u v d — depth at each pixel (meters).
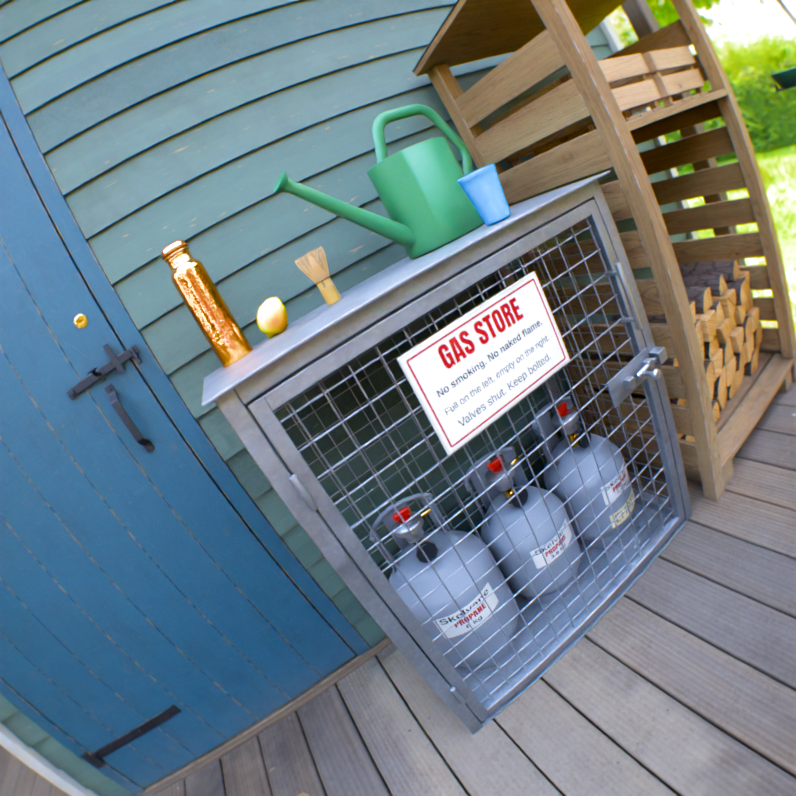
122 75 0.791
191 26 0.823
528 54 0.770
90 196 0.818
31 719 0.863
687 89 0.890
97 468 0.900
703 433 0.975
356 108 1.020
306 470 0.629
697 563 0.927
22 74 0.693
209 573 1.030
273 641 1.118
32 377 0.819
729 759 0.529
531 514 0.993
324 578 1.156
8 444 0.811
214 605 1.044
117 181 0.836
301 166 0.989
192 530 1.003
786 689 0.564
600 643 0.900
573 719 0.773
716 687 0.658
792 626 0.653
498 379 0.737
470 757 0.803
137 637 0.972
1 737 0.805
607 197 0.853
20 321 0.792
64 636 0.896
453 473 1.268
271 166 0.964
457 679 0.801
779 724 0.521
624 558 1.068
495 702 0.860
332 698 1.124
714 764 0.538
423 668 0.763
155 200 0.879
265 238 0.984
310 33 0.934
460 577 0.899
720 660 0.699
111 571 0.934
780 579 0.753
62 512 0.876
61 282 0.819
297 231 1.009
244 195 0.949
